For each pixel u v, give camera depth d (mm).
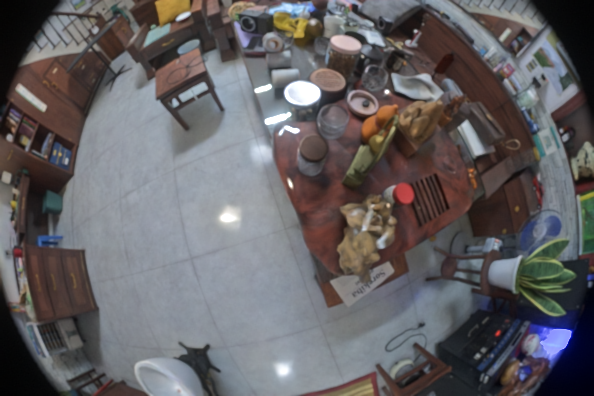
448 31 560
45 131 523
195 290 890
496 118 579
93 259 876
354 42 394
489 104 588
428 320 848
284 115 502
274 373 782
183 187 1018
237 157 1061
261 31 556
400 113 366
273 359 808
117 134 1121
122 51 1485
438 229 355
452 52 604
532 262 255
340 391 735
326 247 347
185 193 1010
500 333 415
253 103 1149
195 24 956
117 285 853
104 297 813
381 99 428
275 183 1029
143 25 869
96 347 644
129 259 905
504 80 405
